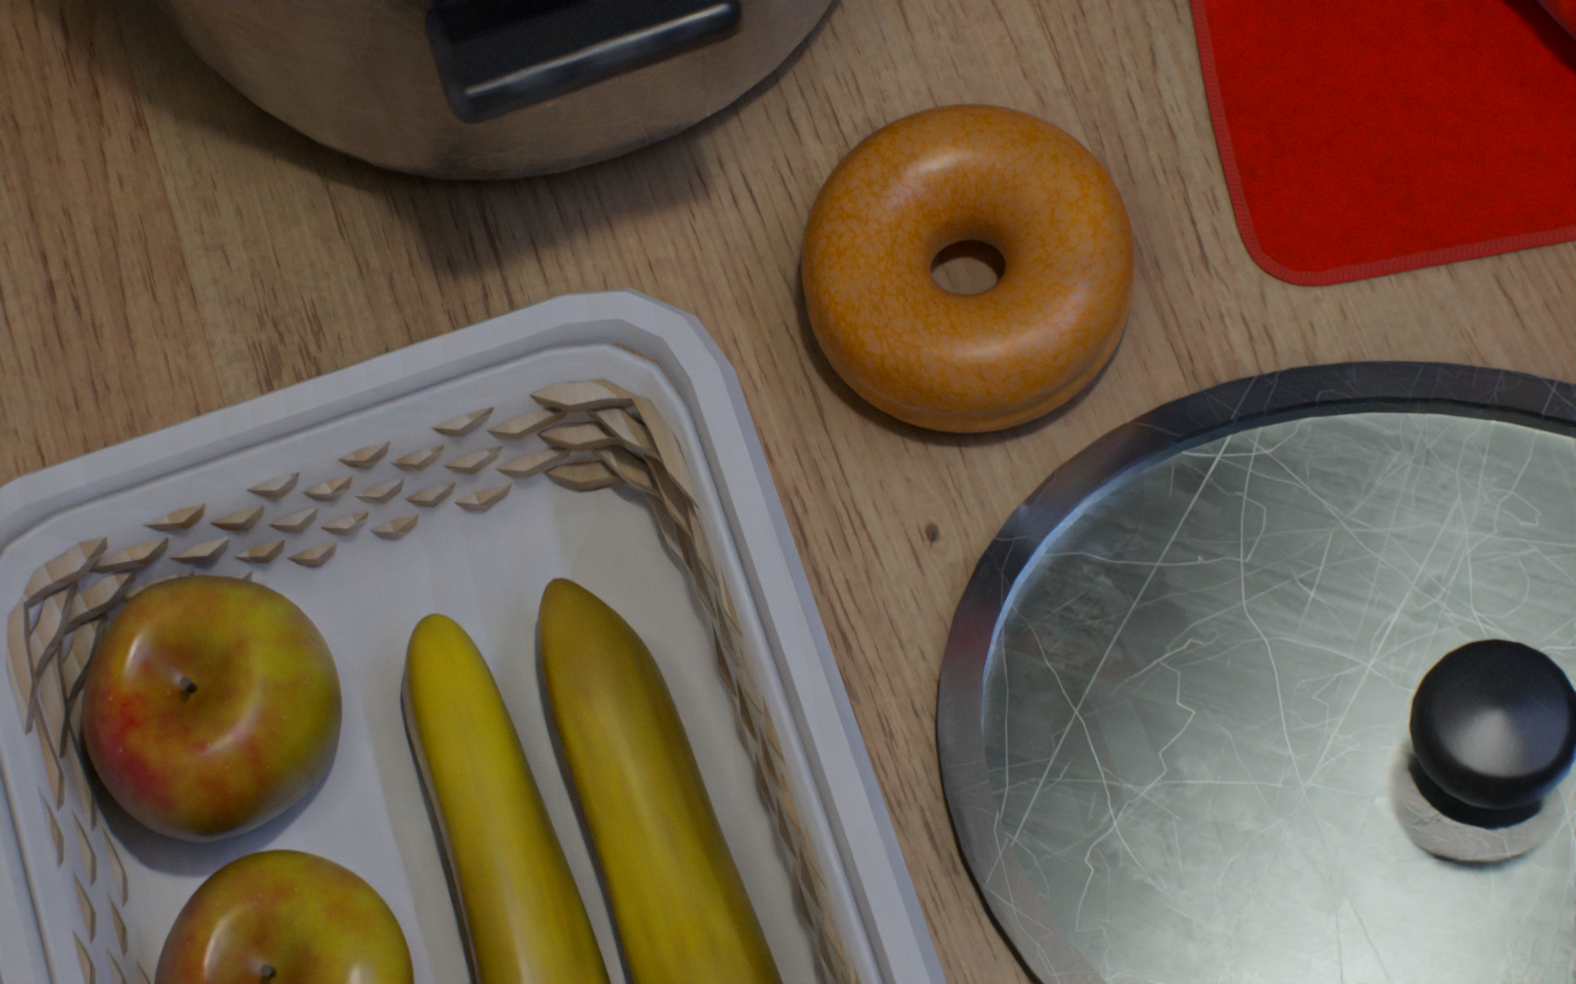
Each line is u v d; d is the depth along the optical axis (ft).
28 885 2.894
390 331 3.284
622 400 3.050
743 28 3.155
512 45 2.896
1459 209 3.212
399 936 2.902
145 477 3.015
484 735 3.025
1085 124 3.288
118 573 3.098
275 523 3.102
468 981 3.034
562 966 2.958
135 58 3.422
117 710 2.971
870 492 3.174
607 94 3.136
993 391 3.077
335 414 3.019
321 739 3.024
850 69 3.336
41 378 3.303
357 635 3.164
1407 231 3.209
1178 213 3.244
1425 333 3.175
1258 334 3.191
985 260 3.247
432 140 3.179
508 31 2.901
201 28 3.190
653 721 3.040
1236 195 3.240
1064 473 3.126
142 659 2.994
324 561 3.170
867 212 3.130
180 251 3.338
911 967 2.775
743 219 3.289
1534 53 3.259
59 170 3.385
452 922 3.055
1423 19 3.255
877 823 2.824
